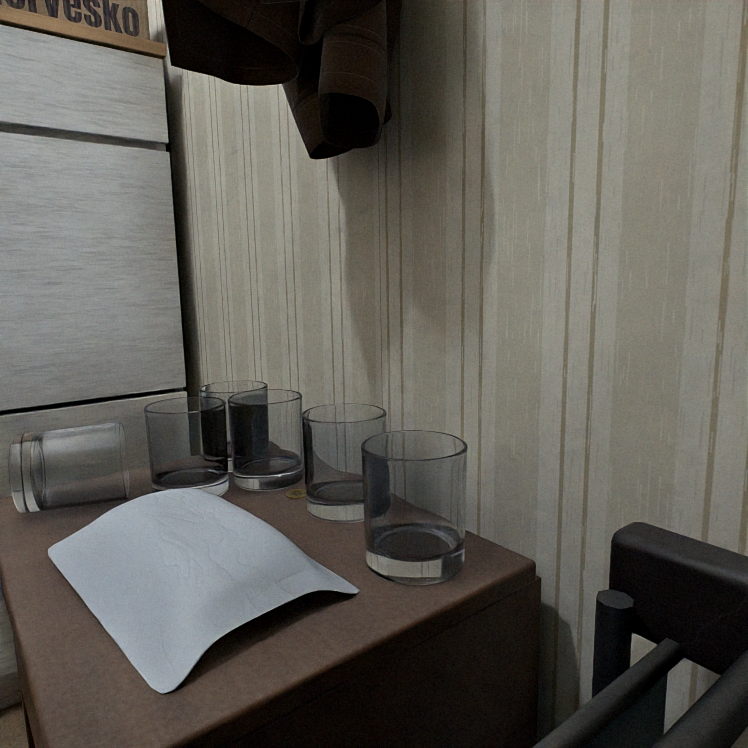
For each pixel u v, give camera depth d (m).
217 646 0.344
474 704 0.419
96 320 0.915
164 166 0.951
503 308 0.475
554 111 0.418
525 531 0.483
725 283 0.341
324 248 0.675
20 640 0.355
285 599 0.363
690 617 0.300
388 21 0.517
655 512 0.391
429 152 0.522
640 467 0.396
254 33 0.552
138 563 0.377
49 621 0.373
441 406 0.547
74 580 0.408
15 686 0.931
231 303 0.900
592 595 0.438
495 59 0.453
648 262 0.376
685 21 0.342
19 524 0.526
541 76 0.423
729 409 0.347
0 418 0.850
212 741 0.284
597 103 0.391
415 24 0.518
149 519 0.410
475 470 0.521
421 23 0.512
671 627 0.309
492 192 0.470
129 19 0.939
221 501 0.453
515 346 0.469
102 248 0.908
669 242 0.364
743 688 0.235
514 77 0.441
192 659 0.319
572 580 0.451
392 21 0.519
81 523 0.525
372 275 0.609
